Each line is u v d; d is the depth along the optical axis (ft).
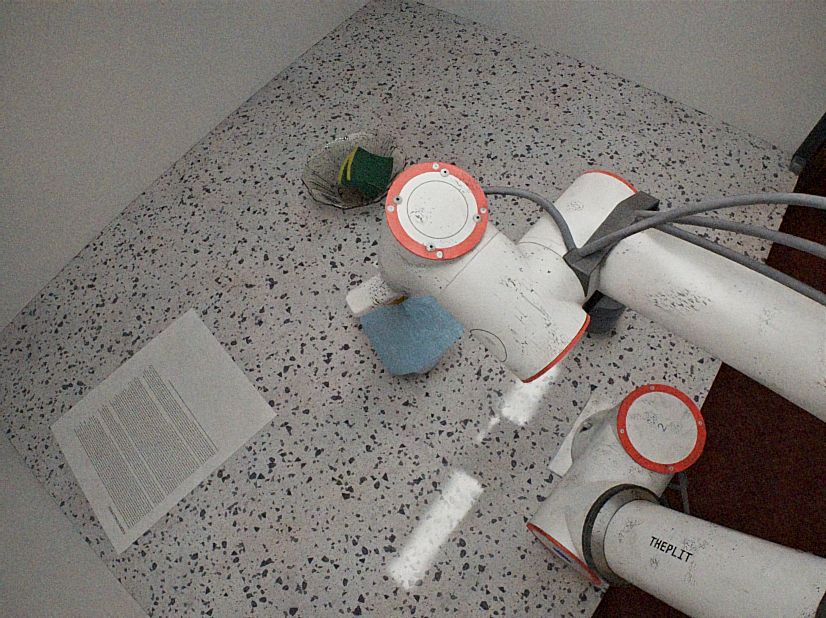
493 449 2.668
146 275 3.368
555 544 1.824
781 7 2.738
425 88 4.011
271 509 2.602
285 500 2.620
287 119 3.968
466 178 1.217
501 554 2.423
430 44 4.282
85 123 3.059
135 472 2.737
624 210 1.240
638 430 1.948
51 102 2.797
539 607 2.296
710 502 4.726
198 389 2.949
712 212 3.261
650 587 1.441
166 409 2.903
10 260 3.074
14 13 2.352
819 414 1.037
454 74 4.068
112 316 3.236
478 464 2.638
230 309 3.189
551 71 4.010
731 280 1.110
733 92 3.400
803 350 1.007
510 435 2.695
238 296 3.229
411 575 2.409
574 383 2.800
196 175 3.766
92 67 2.899
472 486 2.588
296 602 2.381
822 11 2.592
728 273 1.121
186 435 2.821
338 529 2.535
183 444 2.797
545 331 1.191
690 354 2.820
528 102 3.854
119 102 3.186
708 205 0.996
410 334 2.301
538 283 1.215
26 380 3.061
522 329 1.198
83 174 3.236
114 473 2.741
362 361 2.958
